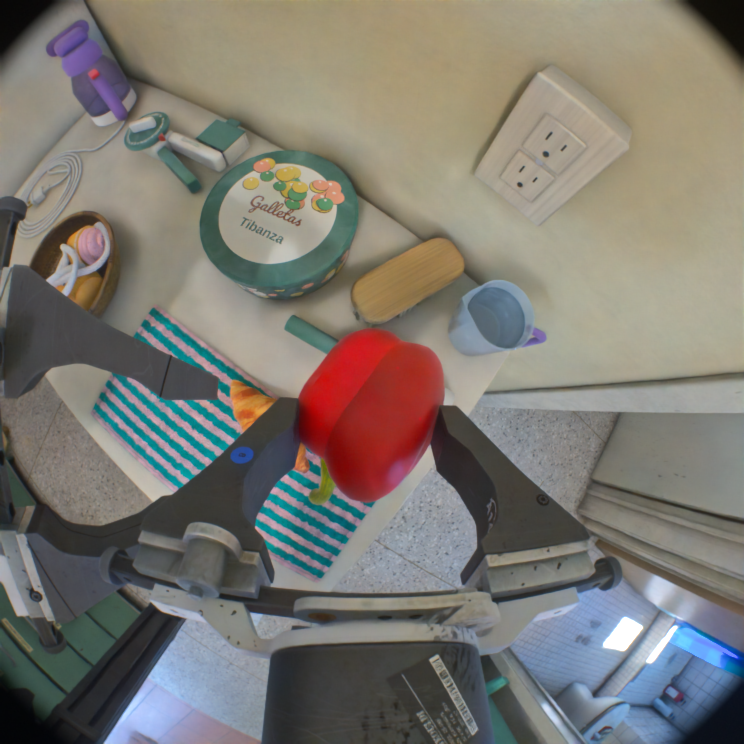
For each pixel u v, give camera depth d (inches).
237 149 15.52
